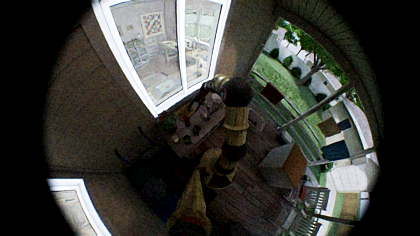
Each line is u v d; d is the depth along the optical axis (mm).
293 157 1239
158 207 814
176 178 1500
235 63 1365
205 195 1458
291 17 503
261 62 5086
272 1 409
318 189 1112
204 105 1209
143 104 645
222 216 1312
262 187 1666
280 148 1728
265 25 872
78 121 195
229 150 325
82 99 181
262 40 1161
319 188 1058
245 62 1629
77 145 215
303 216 906
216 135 1998
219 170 490
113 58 230
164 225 725
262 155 1990
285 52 6262
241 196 1538
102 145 445
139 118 708
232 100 246
